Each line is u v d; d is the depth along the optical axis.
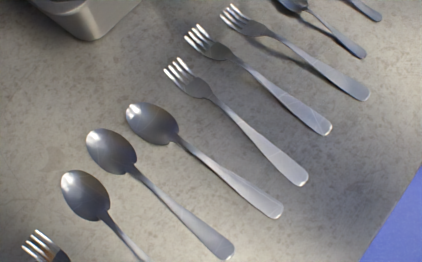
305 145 0.459
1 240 0.431
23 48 0.525
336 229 0.422
